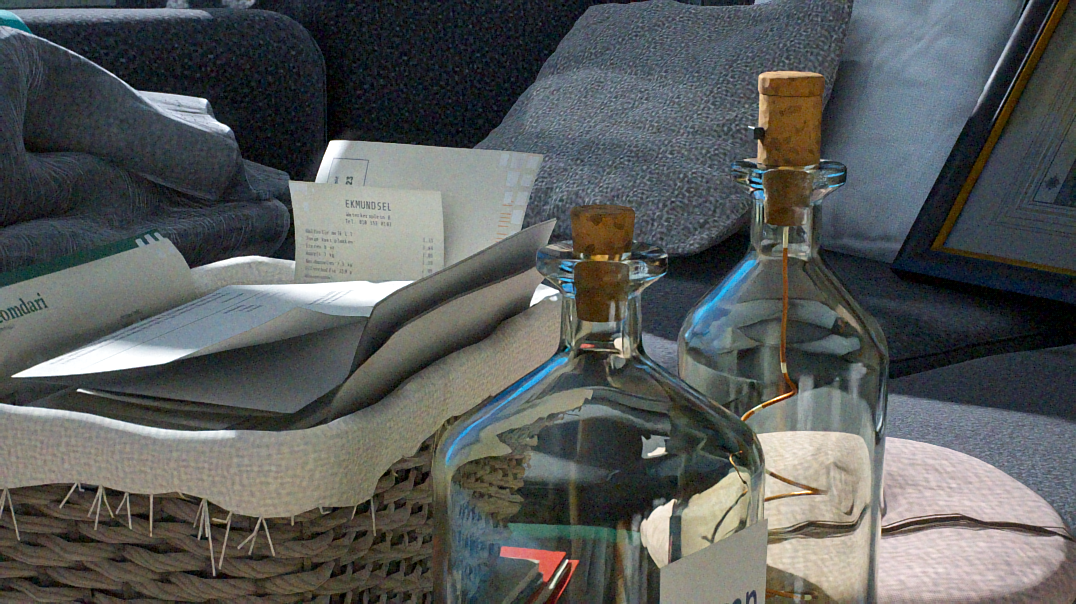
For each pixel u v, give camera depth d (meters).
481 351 0.719
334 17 2.195
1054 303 1.642
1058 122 1.770
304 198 0.870
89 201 1.709
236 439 0.587
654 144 1.881
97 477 0.607
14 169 1.604
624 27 2.101
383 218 0.861
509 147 2.015
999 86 1.827
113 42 1.959
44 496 0.626
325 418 0.689
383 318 0.634
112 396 0.657
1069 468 1.158
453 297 0.681
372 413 0.622
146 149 1.731
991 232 1.754
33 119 1.708
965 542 0.778
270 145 2.077
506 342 0.745
